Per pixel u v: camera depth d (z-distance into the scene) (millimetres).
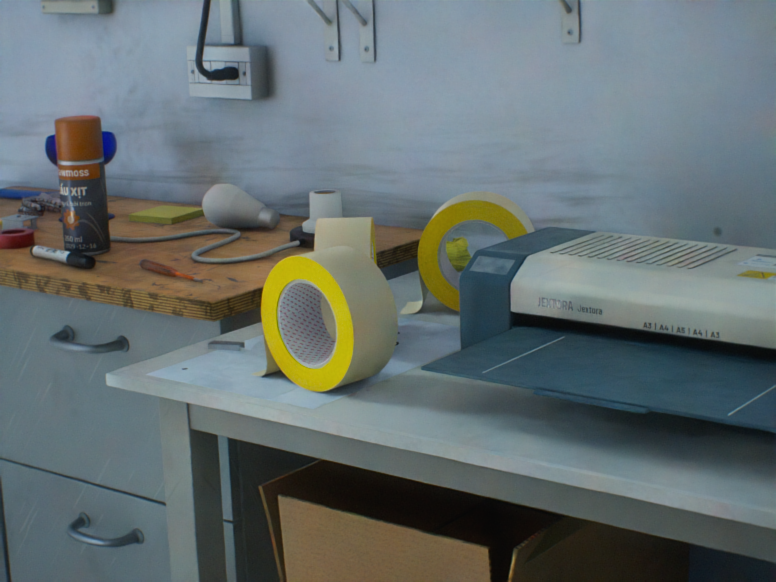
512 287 1399
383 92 2028
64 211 1932
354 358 1355
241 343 1548
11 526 2012
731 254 1393
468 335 1440
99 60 2346
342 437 1354
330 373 1376
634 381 1225
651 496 1137
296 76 2114
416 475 1311
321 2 2061
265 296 1422
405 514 1711
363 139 2065
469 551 1384
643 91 1797
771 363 1261
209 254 1918
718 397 1176
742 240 1759
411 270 1972
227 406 1390
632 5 1783
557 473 1183
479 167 1960
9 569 2042
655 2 1764
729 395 1180
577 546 1468
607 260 1386
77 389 1872
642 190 1824
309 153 2128
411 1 1971
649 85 1790
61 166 1917
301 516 1506
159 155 2309
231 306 1692
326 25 2059
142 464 1826
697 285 1307
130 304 1747
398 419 1313
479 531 1827
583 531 1472
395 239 1968
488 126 1939
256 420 1415
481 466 1266
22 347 1921
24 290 1895
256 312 1742
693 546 1881
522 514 1824
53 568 1975
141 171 2339
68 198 1922
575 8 1824
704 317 1286
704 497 1111
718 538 1144
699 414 1138
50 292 1830
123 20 2297
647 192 1821
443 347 1530
